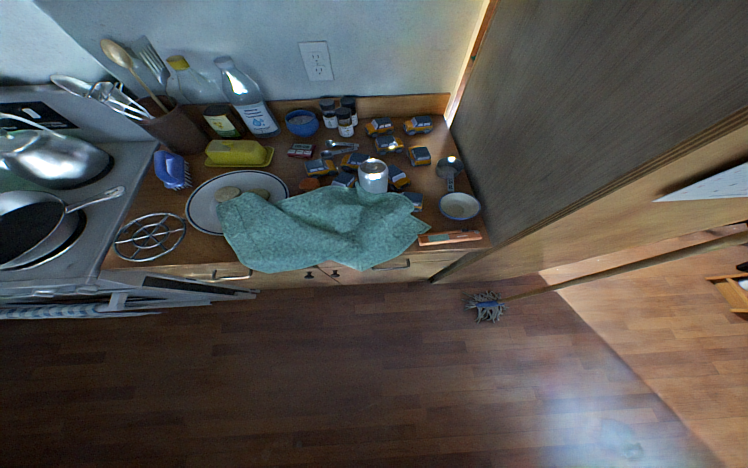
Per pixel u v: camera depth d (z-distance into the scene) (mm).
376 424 1108
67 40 581
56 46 592
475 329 1302
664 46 251
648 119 271
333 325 1321
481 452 1056
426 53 662
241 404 1152
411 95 776
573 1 348
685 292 1385
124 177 726
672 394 1150
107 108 691
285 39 608
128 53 618
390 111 829
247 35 595
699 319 1313
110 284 641
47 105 672
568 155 382
